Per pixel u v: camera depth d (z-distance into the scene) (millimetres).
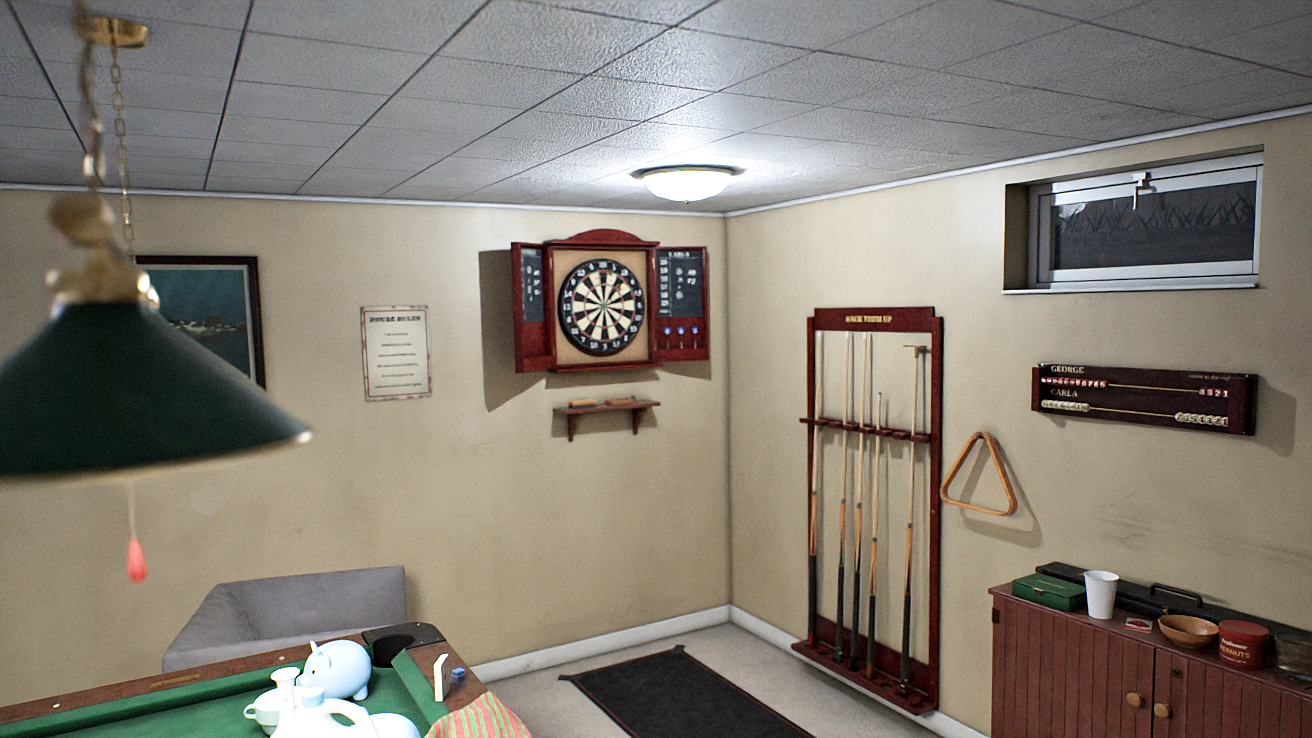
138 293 725
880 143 2524
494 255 3760
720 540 4502
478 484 3798
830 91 1883
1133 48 1605
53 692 3045
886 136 2419
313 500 3448
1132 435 2579
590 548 4109
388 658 2375
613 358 4086
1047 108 2102
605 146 2470
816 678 3841
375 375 3533
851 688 3734
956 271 3113
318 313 3406
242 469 3306
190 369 715
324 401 3442
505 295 3800
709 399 4401
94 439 618
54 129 2079
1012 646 2602
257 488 3338
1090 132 2428
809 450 3880
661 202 3852
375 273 3508
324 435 3451
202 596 3267
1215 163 2444
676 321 4183
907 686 3351
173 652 2506
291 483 3401
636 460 4205
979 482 3087
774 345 4085
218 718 2002
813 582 3822
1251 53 1659
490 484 3827
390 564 3624
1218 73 1803
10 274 2897
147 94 1775
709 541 4466
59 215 579
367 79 1701
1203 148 2349
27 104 1835
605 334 4010
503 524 3873
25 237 2911
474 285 3724
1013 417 2942
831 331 3725
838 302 3674
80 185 2966
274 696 1969
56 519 3013
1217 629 2191
